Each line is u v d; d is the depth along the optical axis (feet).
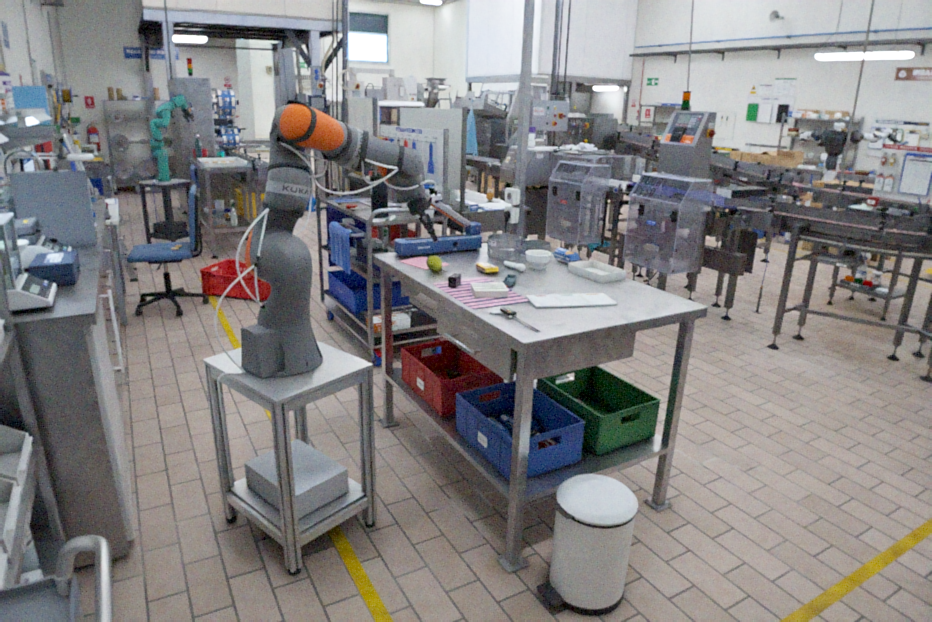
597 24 41.330
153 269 18.356
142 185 19.405
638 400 7.918
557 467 7.005
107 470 6.251
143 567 6.533
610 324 6.317
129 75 33.163
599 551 5.850
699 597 6.360
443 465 8.700
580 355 6.474
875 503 7.958
